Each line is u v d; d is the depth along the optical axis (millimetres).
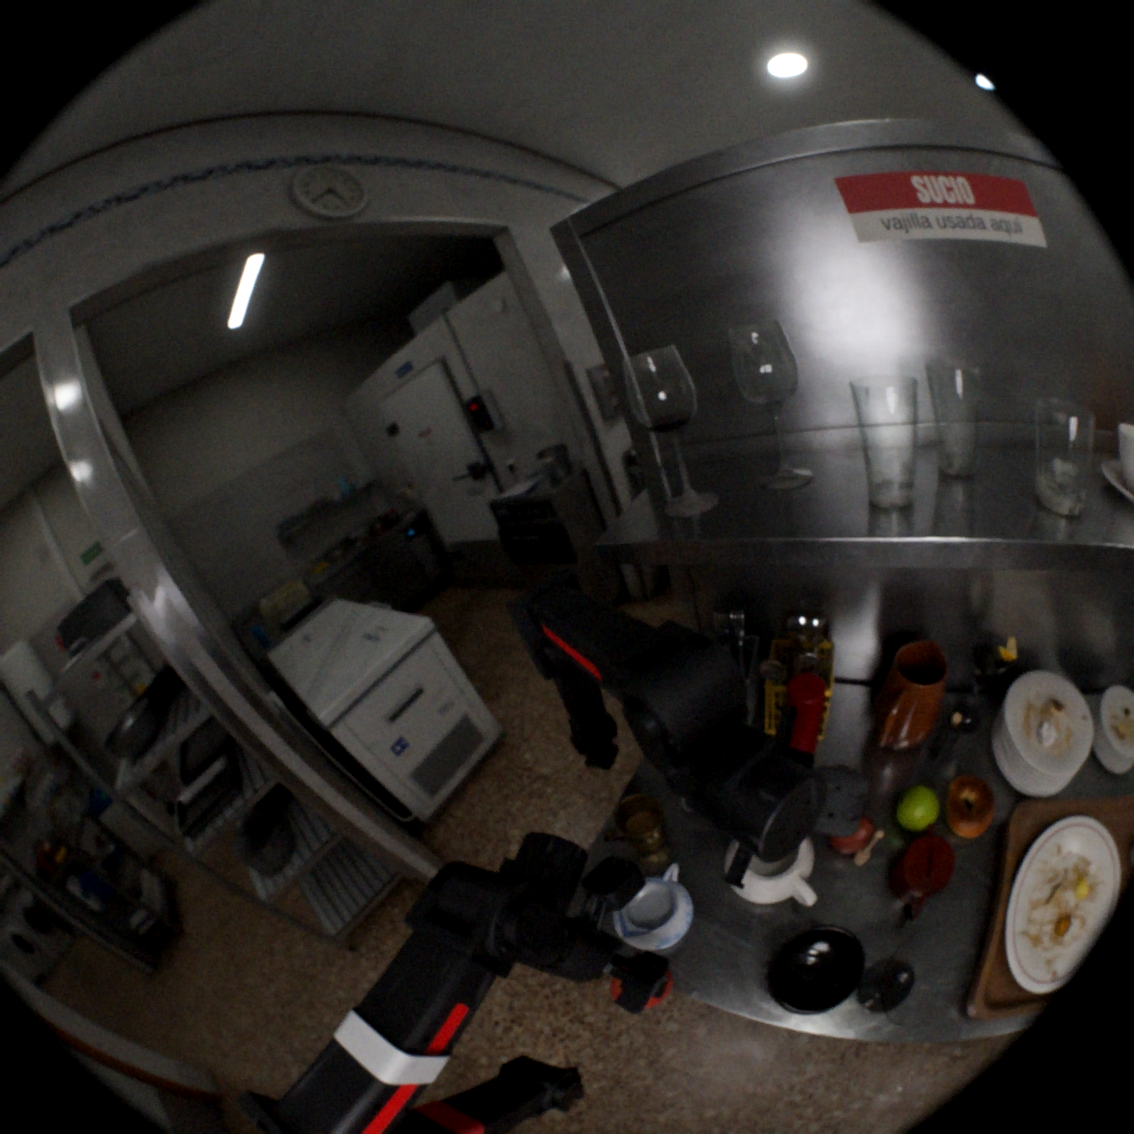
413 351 2736
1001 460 229
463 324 2338
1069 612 221
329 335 3560
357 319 3700
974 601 364
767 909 356
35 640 1495
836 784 201
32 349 334
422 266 3089
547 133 1466
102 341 1119
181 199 504
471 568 3911
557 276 1855
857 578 497
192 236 594
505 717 2155
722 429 516
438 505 3616
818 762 505
